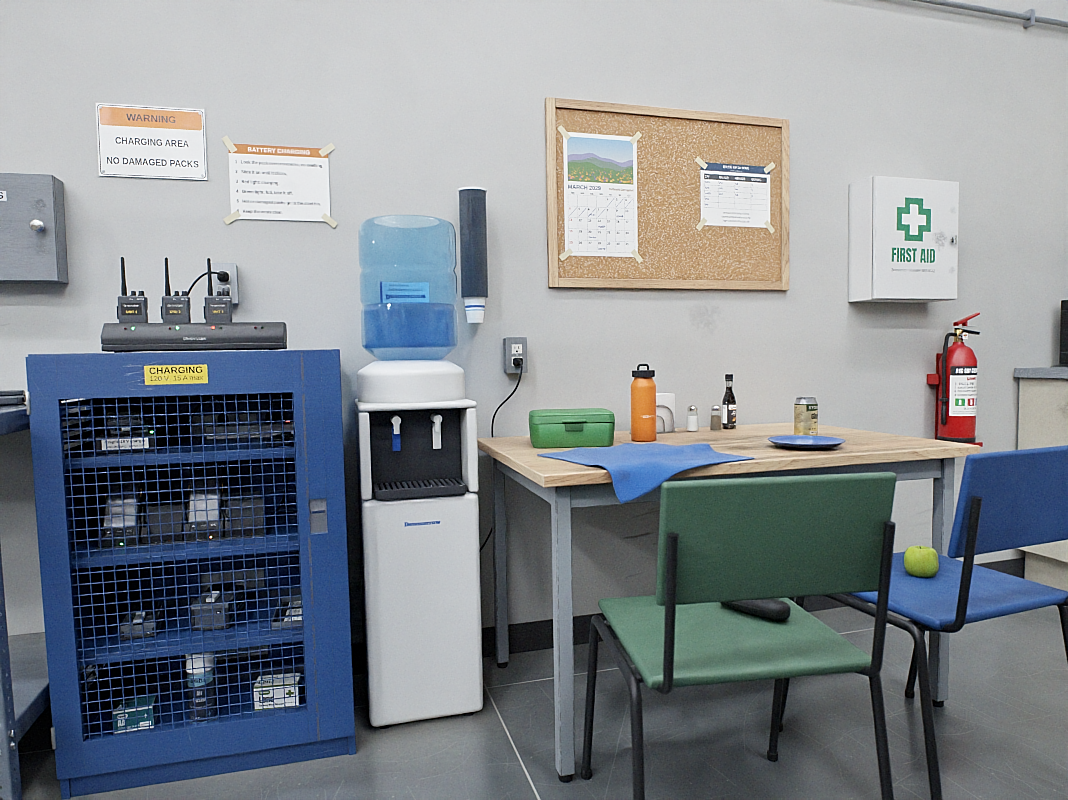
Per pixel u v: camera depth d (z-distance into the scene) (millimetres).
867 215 2535
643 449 1884
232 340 1675
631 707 1203
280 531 1825
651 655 1269
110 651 1635
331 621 1710
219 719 1770
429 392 1862
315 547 1689
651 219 2394
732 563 1146
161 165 1979
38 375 1505
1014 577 1653
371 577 1830
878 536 1170
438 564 1877
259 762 1706
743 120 2460
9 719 1421
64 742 1561
